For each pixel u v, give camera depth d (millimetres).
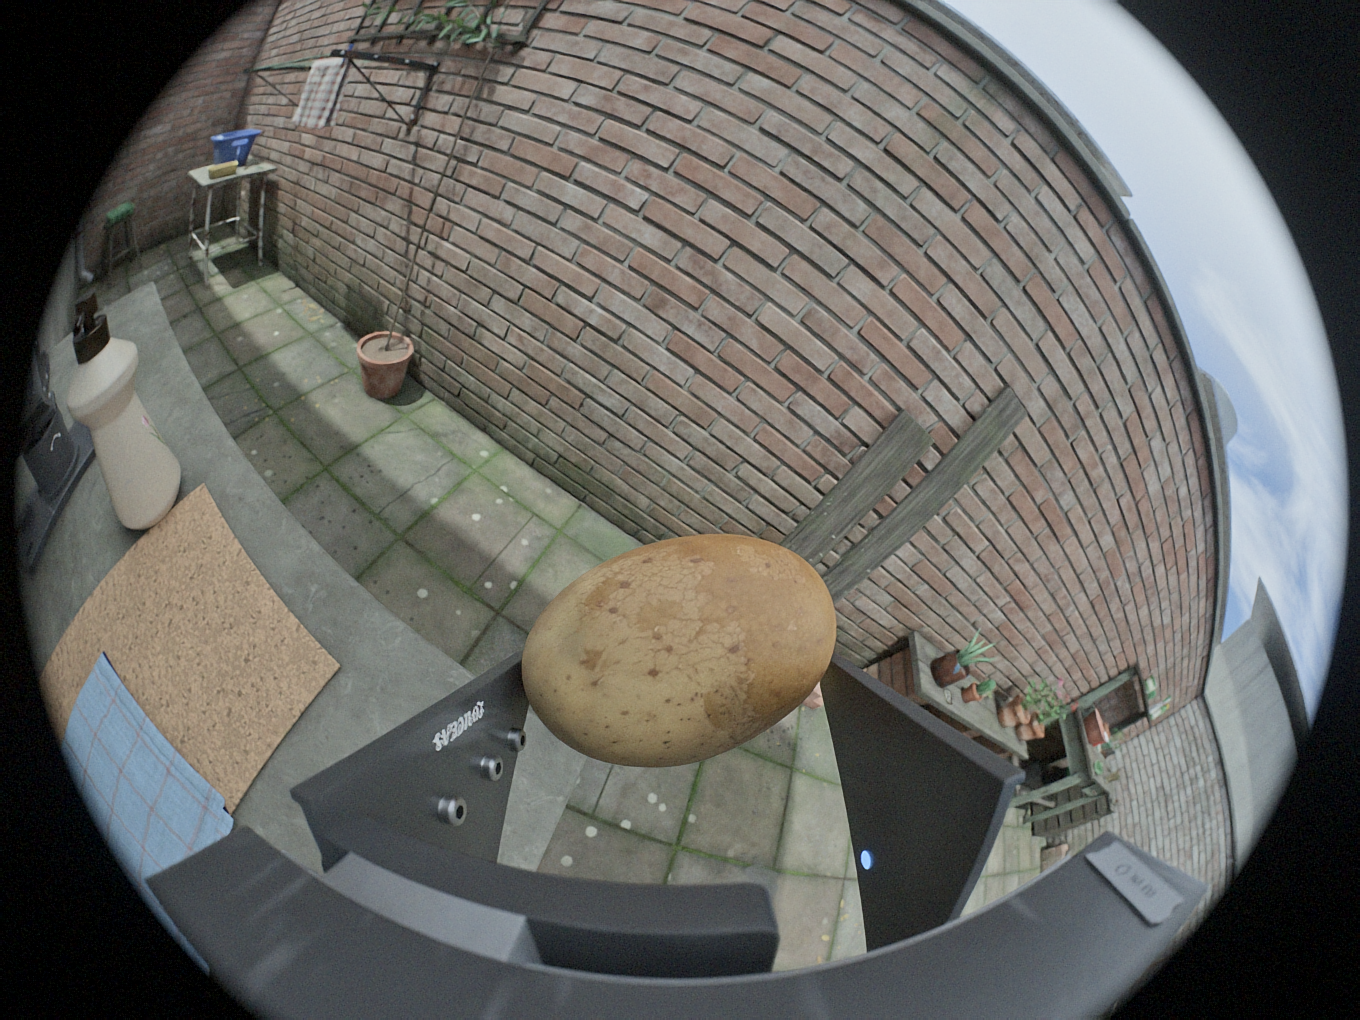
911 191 612
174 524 114
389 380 1177
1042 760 1910
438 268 1041
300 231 1003
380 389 1183
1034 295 629
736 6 395
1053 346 676
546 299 1043
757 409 1079
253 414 828
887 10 294
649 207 811
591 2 413
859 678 78
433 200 844
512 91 627
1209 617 733
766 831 999
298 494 842
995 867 1244
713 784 1043
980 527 1059
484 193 857
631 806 884
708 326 974
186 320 665
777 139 635
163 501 103
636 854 790
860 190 654
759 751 1204
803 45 445
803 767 1239
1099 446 748
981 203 562
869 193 652
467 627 974
